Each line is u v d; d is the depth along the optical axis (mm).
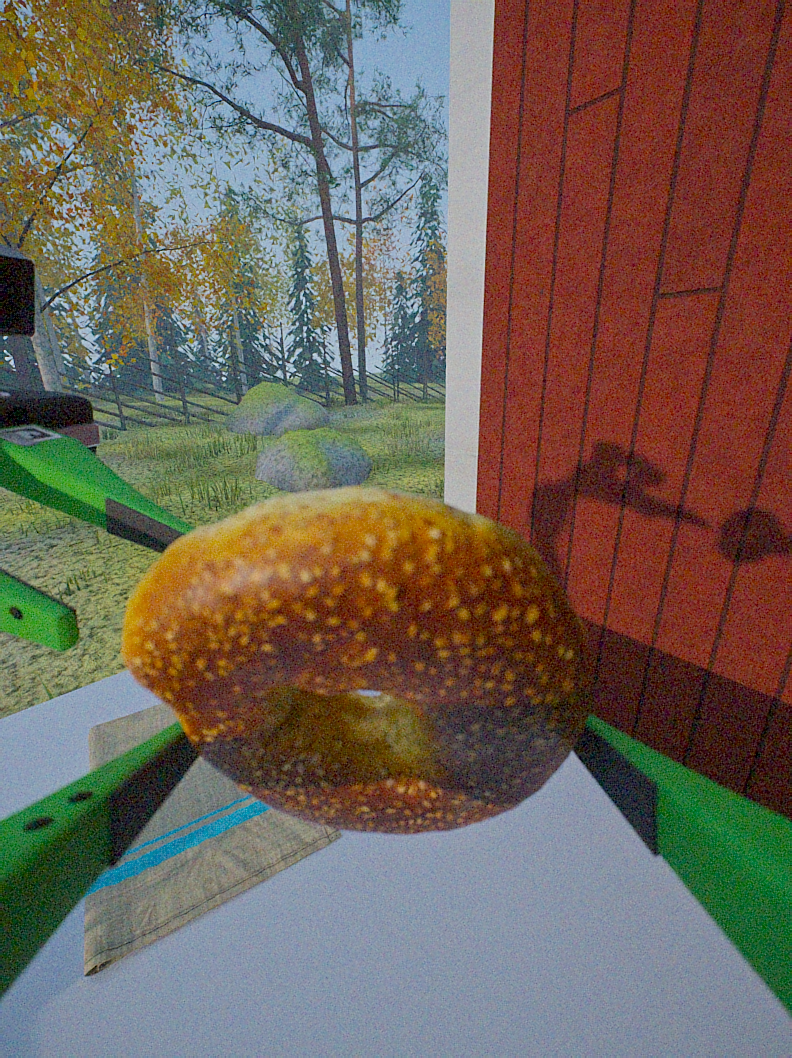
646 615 854
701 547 753
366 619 74
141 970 327
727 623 749
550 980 317
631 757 92
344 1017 301
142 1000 312
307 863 395
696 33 608
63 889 68
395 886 376
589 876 380
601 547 892
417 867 390
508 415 989
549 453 933
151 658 82
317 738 104
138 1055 287
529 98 797
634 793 87
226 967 328
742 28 574
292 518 76
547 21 745
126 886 377
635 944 335
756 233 609
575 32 718
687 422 726
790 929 55
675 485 761
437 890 373
